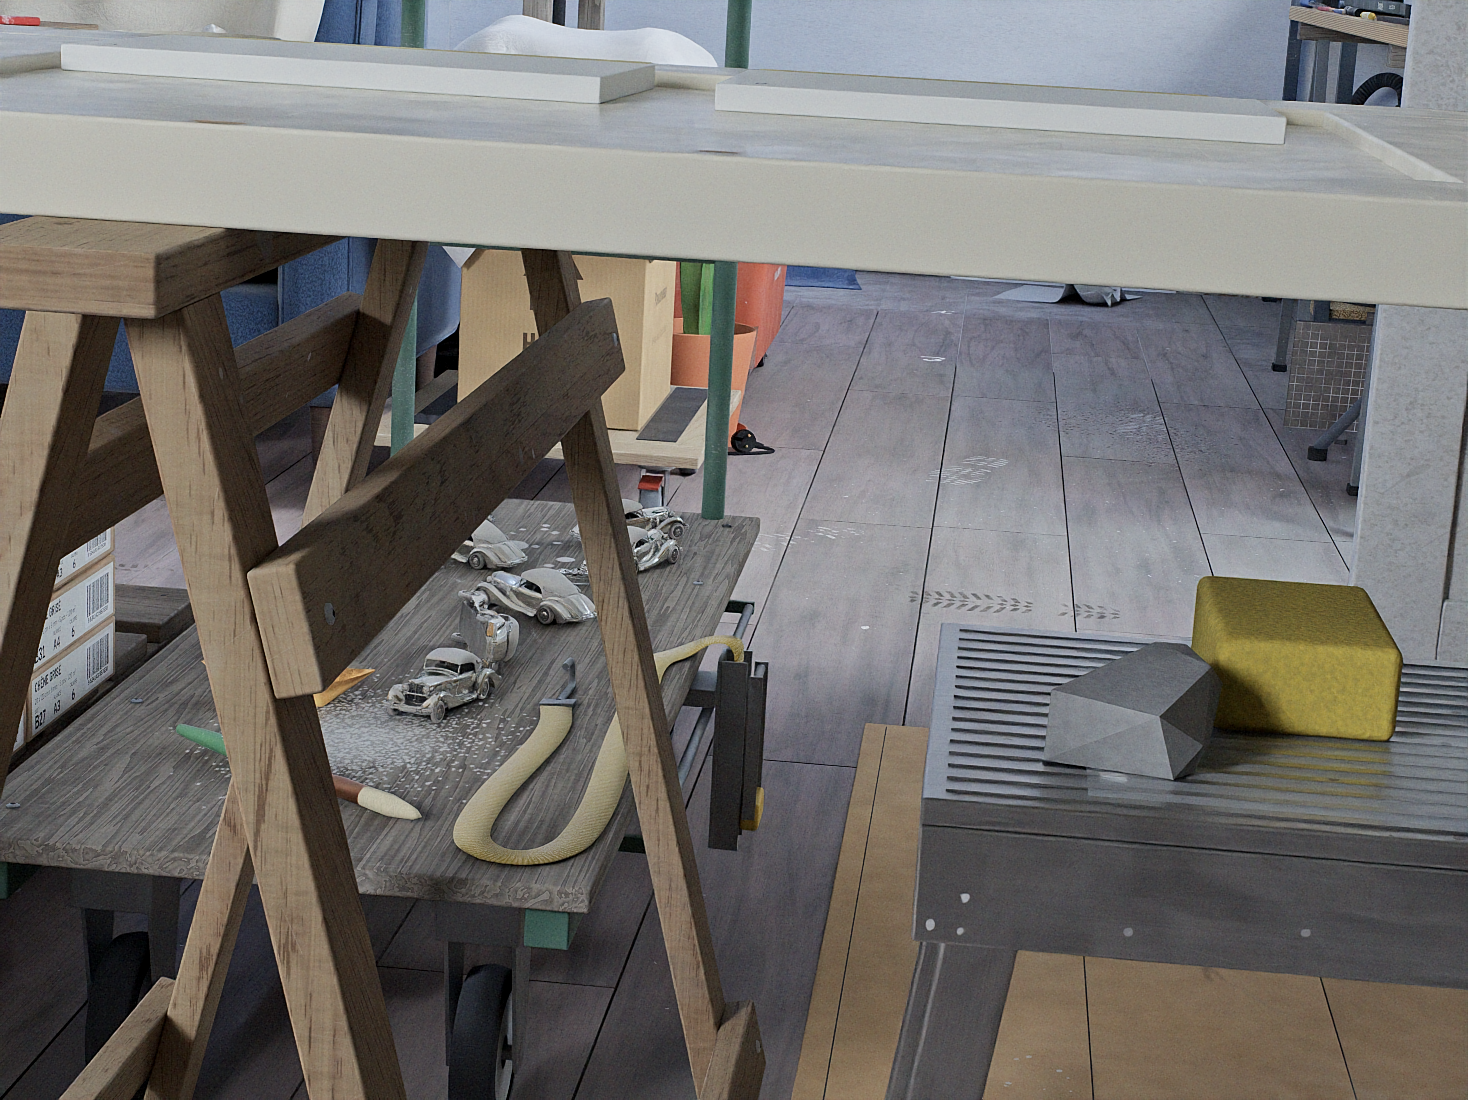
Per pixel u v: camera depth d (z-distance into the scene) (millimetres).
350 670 2088
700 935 1581
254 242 923
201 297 867
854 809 2629
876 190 864
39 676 2255
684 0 6866
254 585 868
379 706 2072
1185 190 854
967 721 1209
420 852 1754
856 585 3560
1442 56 2925
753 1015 1614
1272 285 858
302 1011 899
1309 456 4648
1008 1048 2076
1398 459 3028
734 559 2629
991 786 1117
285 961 896
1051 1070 2039
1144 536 3960
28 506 921
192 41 1327
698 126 1107
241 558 868
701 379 4429
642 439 3823
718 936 2284
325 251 3822
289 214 887
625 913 2326
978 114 1200
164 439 860
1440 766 1176
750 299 4798
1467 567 3058
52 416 912
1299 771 1162
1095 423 4897
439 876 1714
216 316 882
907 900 2386
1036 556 3790
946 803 1096
